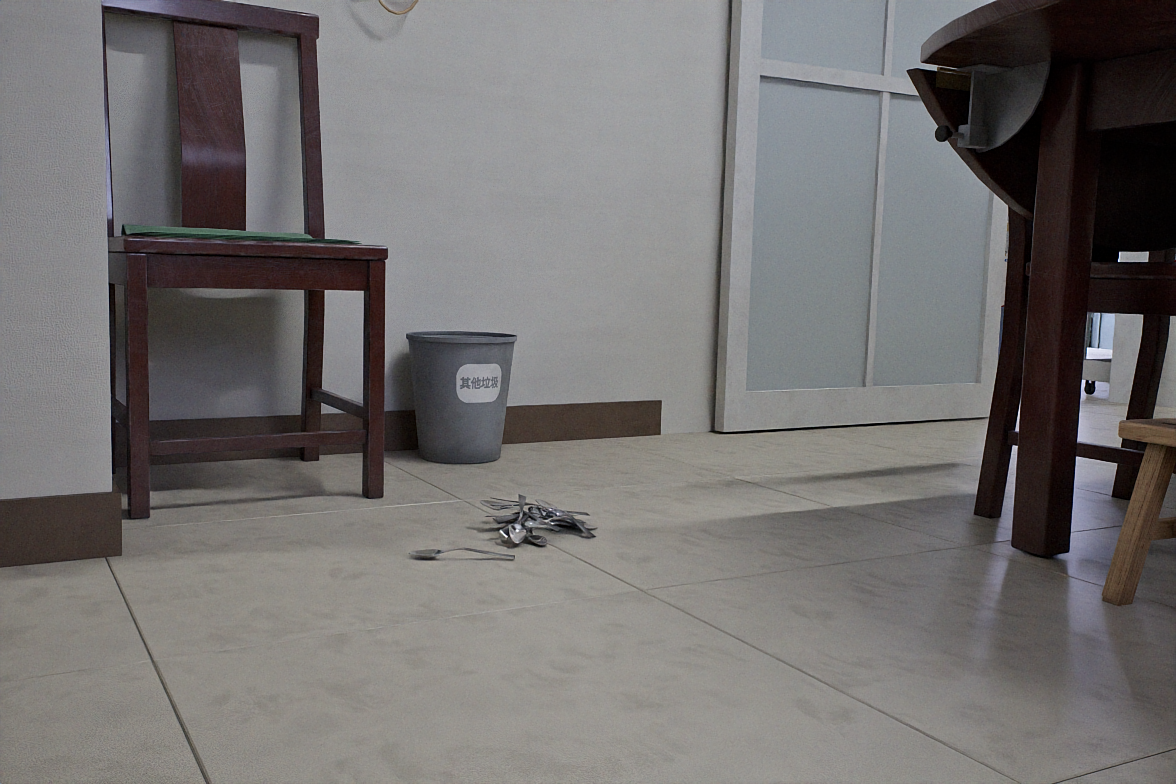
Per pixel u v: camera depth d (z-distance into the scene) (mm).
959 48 1515
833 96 2921
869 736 1005
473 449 2319
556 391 2664
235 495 1957
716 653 1210
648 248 2748
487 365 2294
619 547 1659
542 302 2620
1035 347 1661
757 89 2779
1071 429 1660
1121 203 1885
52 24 1449
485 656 1181
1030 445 1674
